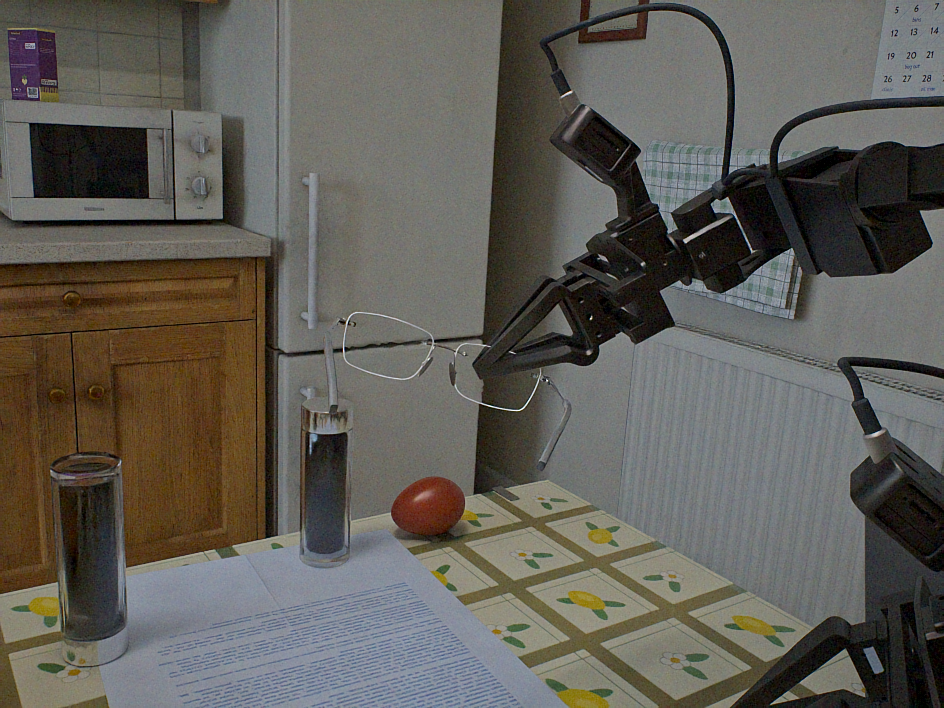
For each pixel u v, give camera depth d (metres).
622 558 0.898
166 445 1.948
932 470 0.397
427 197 2.128
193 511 2.019
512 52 2.611
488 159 2.198
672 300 2.168
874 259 0.484
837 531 1.728
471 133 2.154
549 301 0.541
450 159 2.138
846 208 0.479
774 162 0.486
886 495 0.369
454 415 2.324
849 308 1.772
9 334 1.723
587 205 2.396
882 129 1.682
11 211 1.859
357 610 0.769
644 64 2.176
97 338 1.815
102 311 1.809
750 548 1.913
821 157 0.516
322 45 1.900
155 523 1.976
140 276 1.833
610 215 2.324
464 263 2.230
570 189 2.448
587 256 0.627
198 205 2.066
